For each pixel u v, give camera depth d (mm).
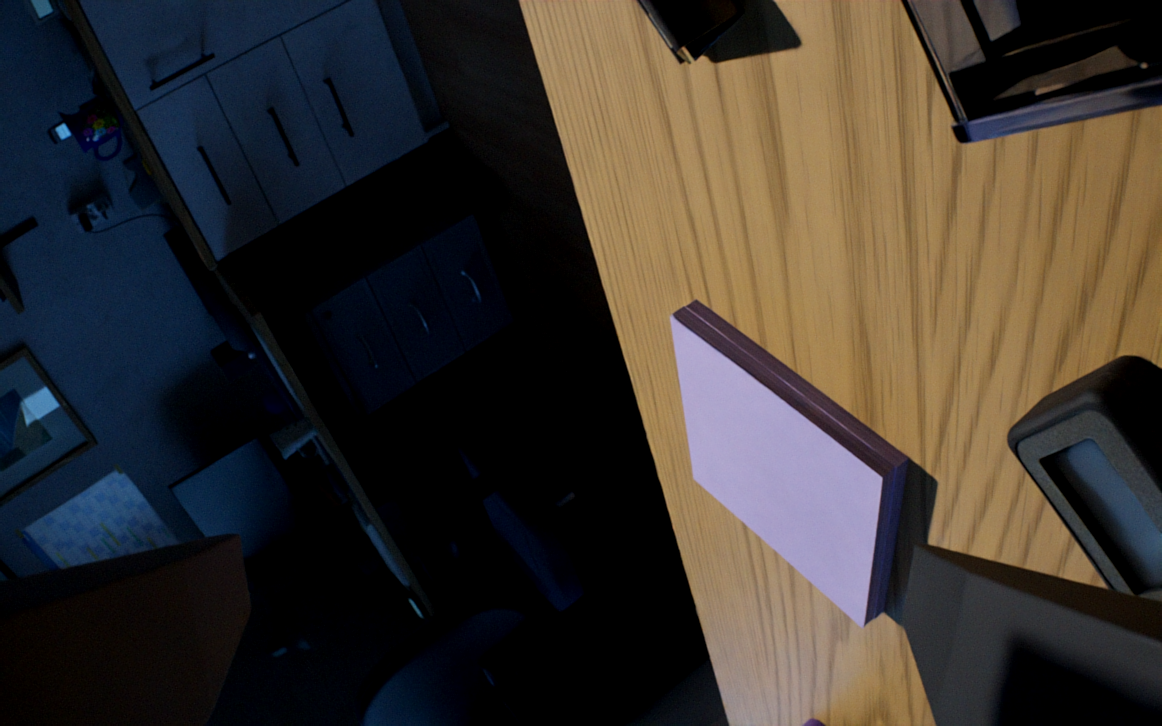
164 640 85
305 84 2291
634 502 3112
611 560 3502
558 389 3113
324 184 2440
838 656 298
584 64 225
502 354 3157
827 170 172
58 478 2925
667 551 3112
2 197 2470
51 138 2351
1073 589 78
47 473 2873
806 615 302
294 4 2184
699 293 242
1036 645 76
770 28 163
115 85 2026
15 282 2528
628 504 3182
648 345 288
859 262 180
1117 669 65
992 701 83
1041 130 126
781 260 202
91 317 2775
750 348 231
